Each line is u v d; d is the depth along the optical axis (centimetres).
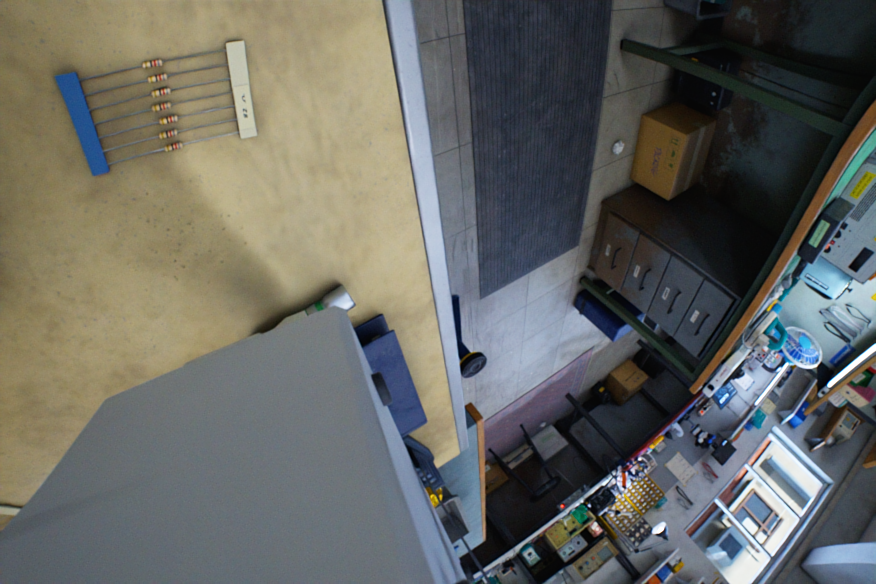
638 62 132.6
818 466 309.4
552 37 107.2
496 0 91.3
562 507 274.1
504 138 124.1
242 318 18.6
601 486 284.0
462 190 129.5
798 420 329.2
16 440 14.8
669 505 319.8
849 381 124.7
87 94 9.6
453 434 42.1
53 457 16.6
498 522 276.5
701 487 324.4
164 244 14.3
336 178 16.8
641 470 278.5
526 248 169.0
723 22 128.0
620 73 131.7
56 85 9.0
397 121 16.6
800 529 281.6
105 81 9.8
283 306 19.6
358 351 5.9
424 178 19.3
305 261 18.6
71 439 16.7
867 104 68.8
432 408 35.4
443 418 38.1
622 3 110.6
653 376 382.1
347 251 19.6
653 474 341.6
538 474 358.8
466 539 119.0
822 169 83.6
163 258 14.6
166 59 10.5
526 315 207.5
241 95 12.4
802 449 324.1
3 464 15.1
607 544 278.7
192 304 16.6
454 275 155.1
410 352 28.0
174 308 16.2
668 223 163.6
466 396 231.0
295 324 7.1
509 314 197.1
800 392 364.4
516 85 112.8
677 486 328.1
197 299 16.6
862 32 95.0
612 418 385.4
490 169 129.5
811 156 124.4
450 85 102.5
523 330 216.5
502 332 205.0
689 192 177.4
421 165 18.7
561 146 140.3
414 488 5.0
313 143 15.2
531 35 103.6
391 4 13.1
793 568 259.6
